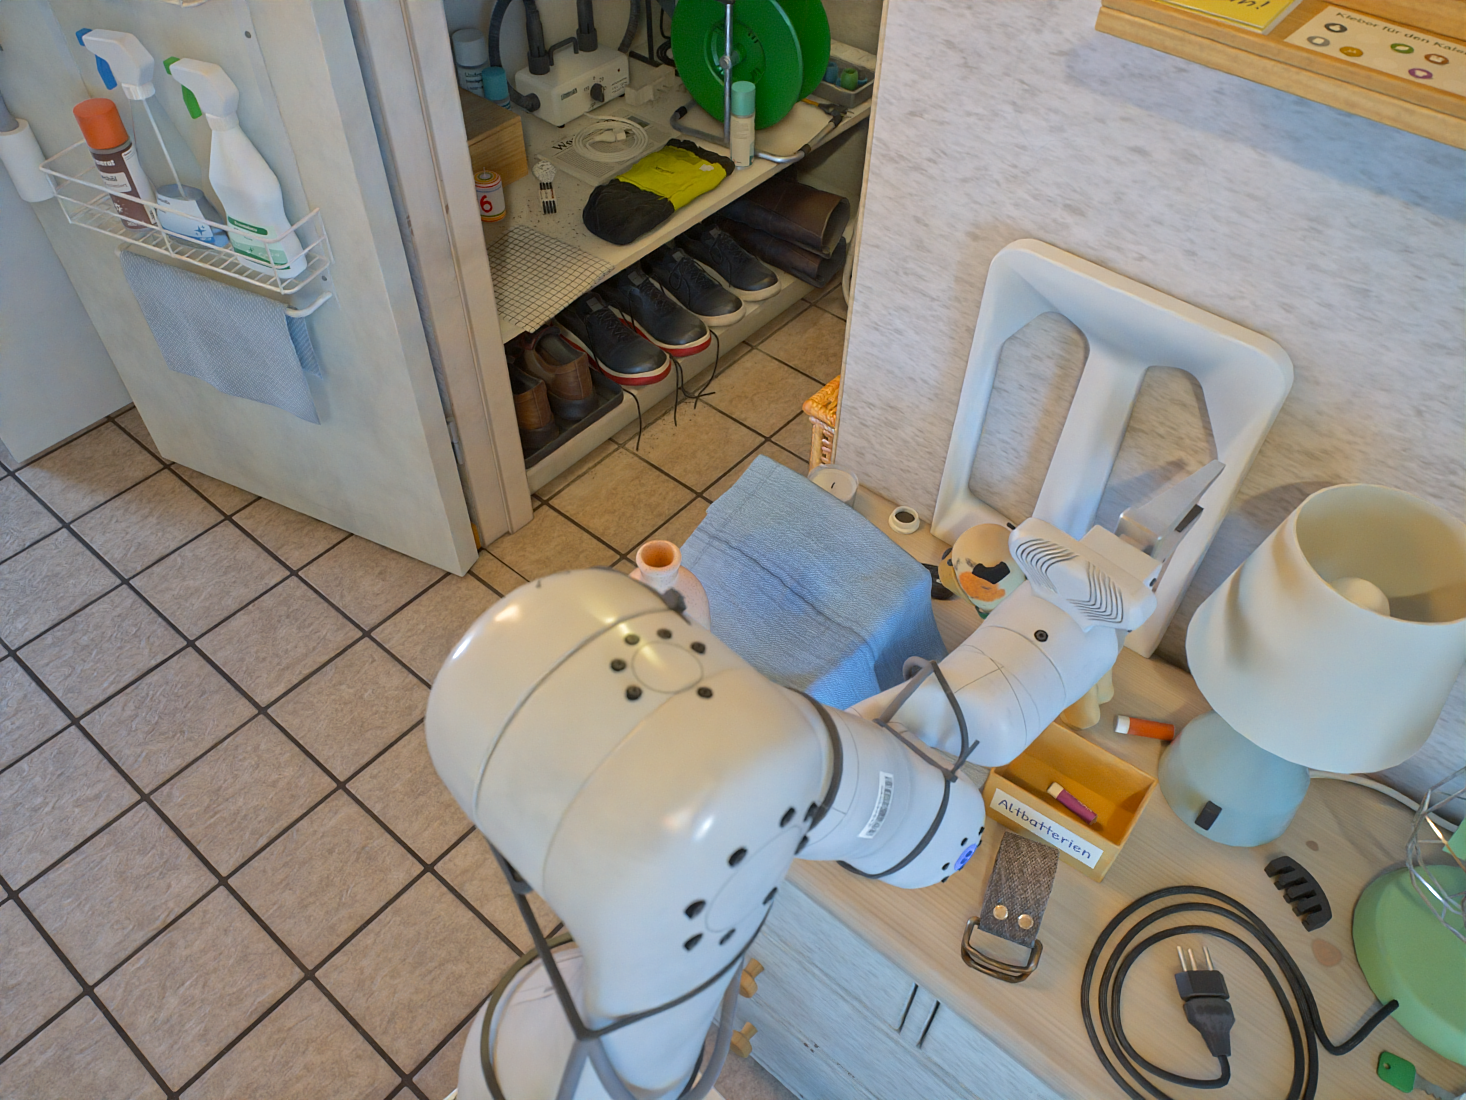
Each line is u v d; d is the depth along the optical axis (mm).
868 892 867
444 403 1750
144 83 1335
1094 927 850
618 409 2116
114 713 1763
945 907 860
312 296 1566
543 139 2162
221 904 1558
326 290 1537
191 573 1954
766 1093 1401
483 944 1524
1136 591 622
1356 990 820
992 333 913
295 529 2025
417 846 1618
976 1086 946
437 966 1503
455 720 315
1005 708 624
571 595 324
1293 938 846
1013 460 1012
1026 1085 877
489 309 1677
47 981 1486
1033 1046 794
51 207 1701
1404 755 740
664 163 2041
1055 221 840
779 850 312
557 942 445
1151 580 689
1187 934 847
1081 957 835
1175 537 775
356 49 1331
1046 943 842
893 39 841
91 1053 1426
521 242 1913
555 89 2122
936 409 1039
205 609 1902
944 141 863
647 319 2203
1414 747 742
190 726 1749
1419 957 805
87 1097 1392
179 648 1849
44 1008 1463
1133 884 873
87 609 1900
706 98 2122
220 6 1263
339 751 1721
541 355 2141
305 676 1814
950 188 885
